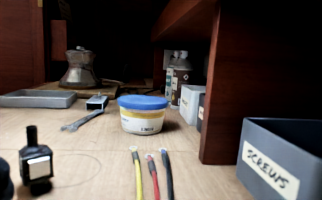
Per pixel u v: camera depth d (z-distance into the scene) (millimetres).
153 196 200
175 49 886
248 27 237
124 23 1343
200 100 380
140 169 247
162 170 248
